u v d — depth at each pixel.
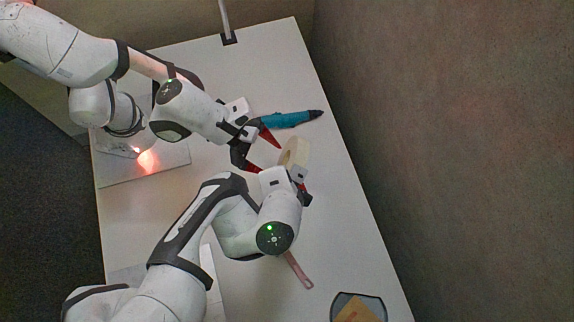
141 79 1.426
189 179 1.275
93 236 1.979
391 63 1.098
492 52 0.692
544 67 0.592
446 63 0.838
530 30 0.598
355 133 1.604
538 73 0.606
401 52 1.022
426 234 1.191
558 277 0.688
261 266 1.168
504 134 0.721
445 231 1.062
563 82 0.566
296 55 1.475
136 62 0.815
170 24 1.508
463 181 0.903
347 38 1.385
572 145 0.581
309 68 1.452
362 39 1.254
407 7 0.930
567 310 0.689
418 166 1.113
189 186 1.265
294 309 1.121
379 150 1.386
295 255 1.182
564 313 0.698
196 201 0.683
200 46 1.487
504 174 0.753
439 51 0.851
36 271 1.909
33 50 0.655
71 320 0.720
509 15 0.630
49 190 2.073
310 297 1.135
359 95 1.429
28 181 2.091
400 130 1.164
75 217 2.016
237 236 0.714
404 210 1.312
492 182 0.797
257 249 0.688
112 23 1.416
